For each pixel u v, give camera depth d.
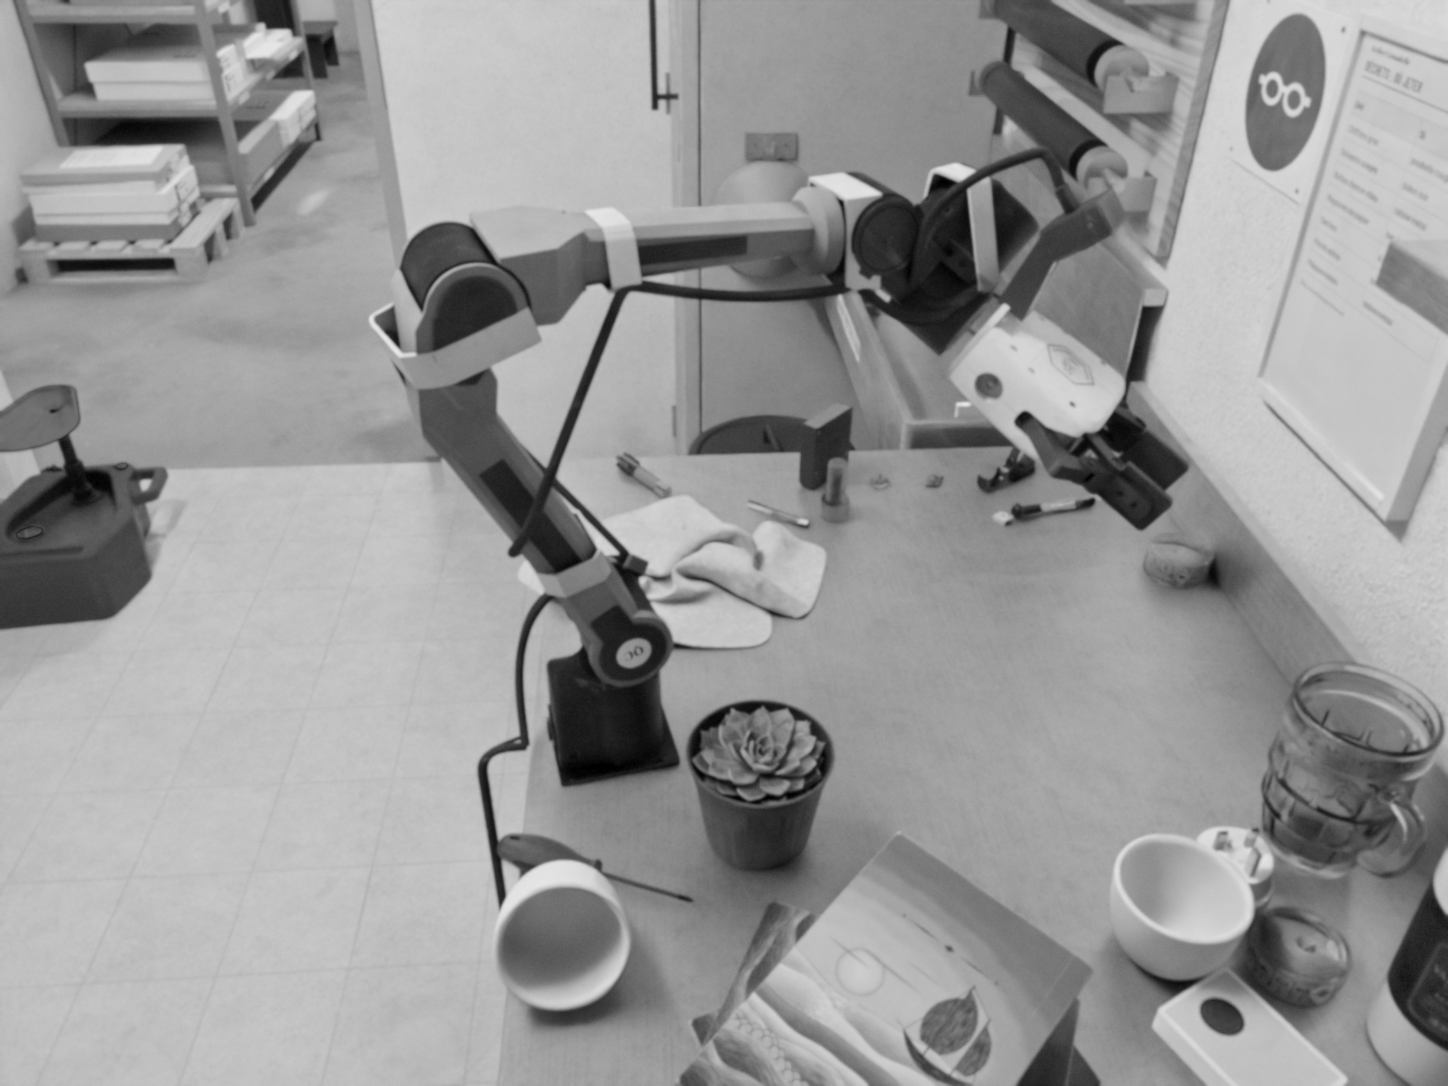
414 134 2.453
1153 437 0.802
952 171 0.763
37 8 4.099
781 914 0.717
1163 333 1.276
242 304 3.910
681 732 0.930
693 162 1.799
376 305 3.913
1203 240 1.177
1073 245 0.723
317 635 2.439
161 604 2.523
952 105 1.775
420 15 2.324
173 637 2.428
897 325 1.839
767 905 0.723
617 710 0.861
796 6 1.680
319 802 2.049
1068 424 0.747
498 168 2.506
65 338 3.668
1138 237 1.291
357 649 2.401
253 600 2.538
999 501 1.226
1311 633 0.948
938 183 0.779
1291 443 1.027
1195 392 1.205
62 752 2.145
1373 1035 0.703
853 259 0.739
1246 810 0.866
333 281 4.089
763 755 0.801
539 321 0.659
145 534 2.724
